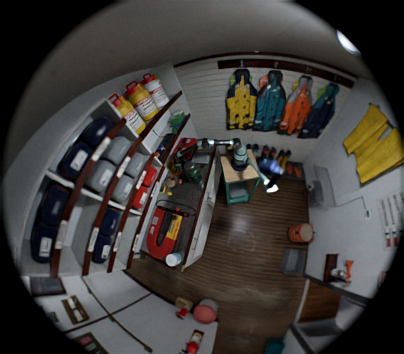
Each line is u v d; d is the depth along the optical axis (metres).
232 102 1.119
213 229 1.694
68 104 0.258
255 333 0.733
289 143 1.484
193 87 1.139
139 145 0.611
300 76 0.613
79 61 0.087
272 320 0.785
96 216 0.364
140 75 0.609
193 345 0.455
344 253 0.511
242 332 0.792
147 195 0.736
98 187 0.384
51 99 0.116
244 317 0.929
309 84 0.593
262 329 0.744
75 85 0.176
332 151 0.911
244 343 0.667
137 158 0.594
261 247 1.391
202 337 0.629
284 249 1.269
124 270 1.610
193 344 0.467
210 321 0.849
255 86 0.935
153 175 0.737
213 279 1.333
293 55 0.464
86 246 0.324
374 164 0.279
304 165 1.681
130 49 0.191
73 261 0.273
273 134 1.464
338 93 0.500
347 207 0.631
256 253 1.371
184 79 1.048
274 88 0.827
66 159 0.243
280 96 0.867
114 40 0.099
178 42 0.288
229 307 1.065
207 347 0.486
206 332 0.718
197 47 0.433
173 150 1.351
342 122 0.651
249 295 1.096
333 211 0.842
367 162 0.345
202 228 1.269
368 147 0.329
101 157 0.447
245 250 1.434
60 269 0.176
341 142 0.729
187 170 0.930
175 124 1.048
